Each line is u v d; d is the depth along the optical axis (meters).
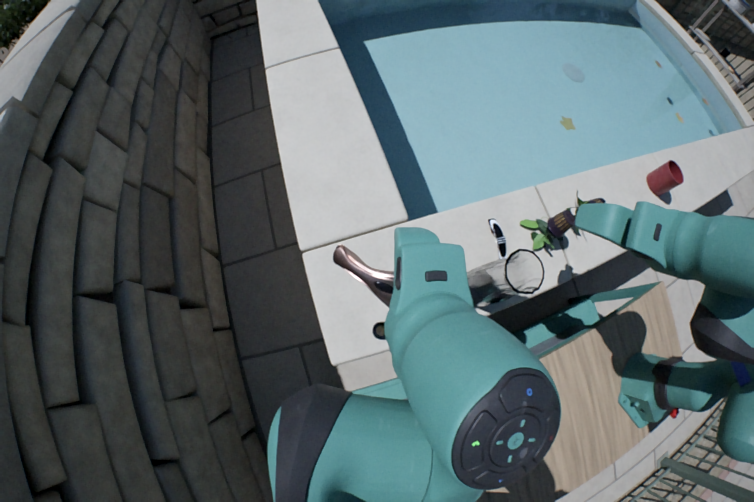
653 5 0.974
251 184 1.223
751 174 1.152
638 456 0.783
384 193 0.616
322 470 0.136
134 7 0.658
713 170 0.610
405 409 0.188
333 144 0.656
